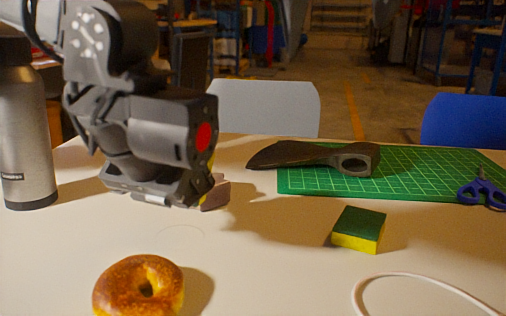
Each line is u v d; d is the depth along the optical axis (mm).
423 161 850
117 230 564
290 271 483
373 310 423
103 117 360
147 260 447
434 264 504
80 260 495
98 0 331
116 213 610
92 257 501
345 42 12577
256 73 6889
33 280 456
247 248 528
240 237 553
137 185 439
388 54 9032
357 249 528
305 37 12343
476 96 1258
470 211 643
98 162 811
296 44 376
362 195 684
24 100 567
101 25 325
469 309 428
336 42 12627
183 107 328
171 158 348
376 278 474
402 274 477
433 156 881
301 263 499
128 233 557
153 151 351
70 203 638
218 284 457
